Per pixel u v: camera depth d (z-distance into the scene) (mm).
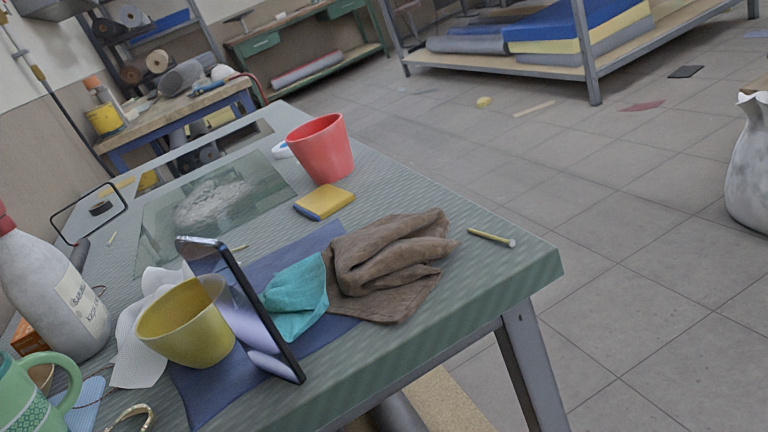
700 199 1779
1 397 456
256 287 664
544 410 620
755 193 1470
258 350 481
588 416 1234
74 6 2447
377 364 468
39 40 2193
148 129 2085
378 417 1133
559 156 2430
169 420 497
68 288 644
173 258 860
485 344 1560
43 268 622
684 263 1548
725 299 1381
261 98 5771
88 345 654
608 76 3079
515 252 527
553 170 2335
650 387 1240
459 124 3304
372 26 6660
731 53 2722
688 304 1412
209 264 426
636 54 2761
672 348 1311
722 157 1945
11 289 606
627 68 3079
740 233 1571
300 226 783
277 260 709
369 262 548
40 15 2281
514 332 563
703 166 1940
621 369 1312
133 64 3684
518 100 3288
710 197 1769
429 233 601
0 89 1453
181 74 2507
